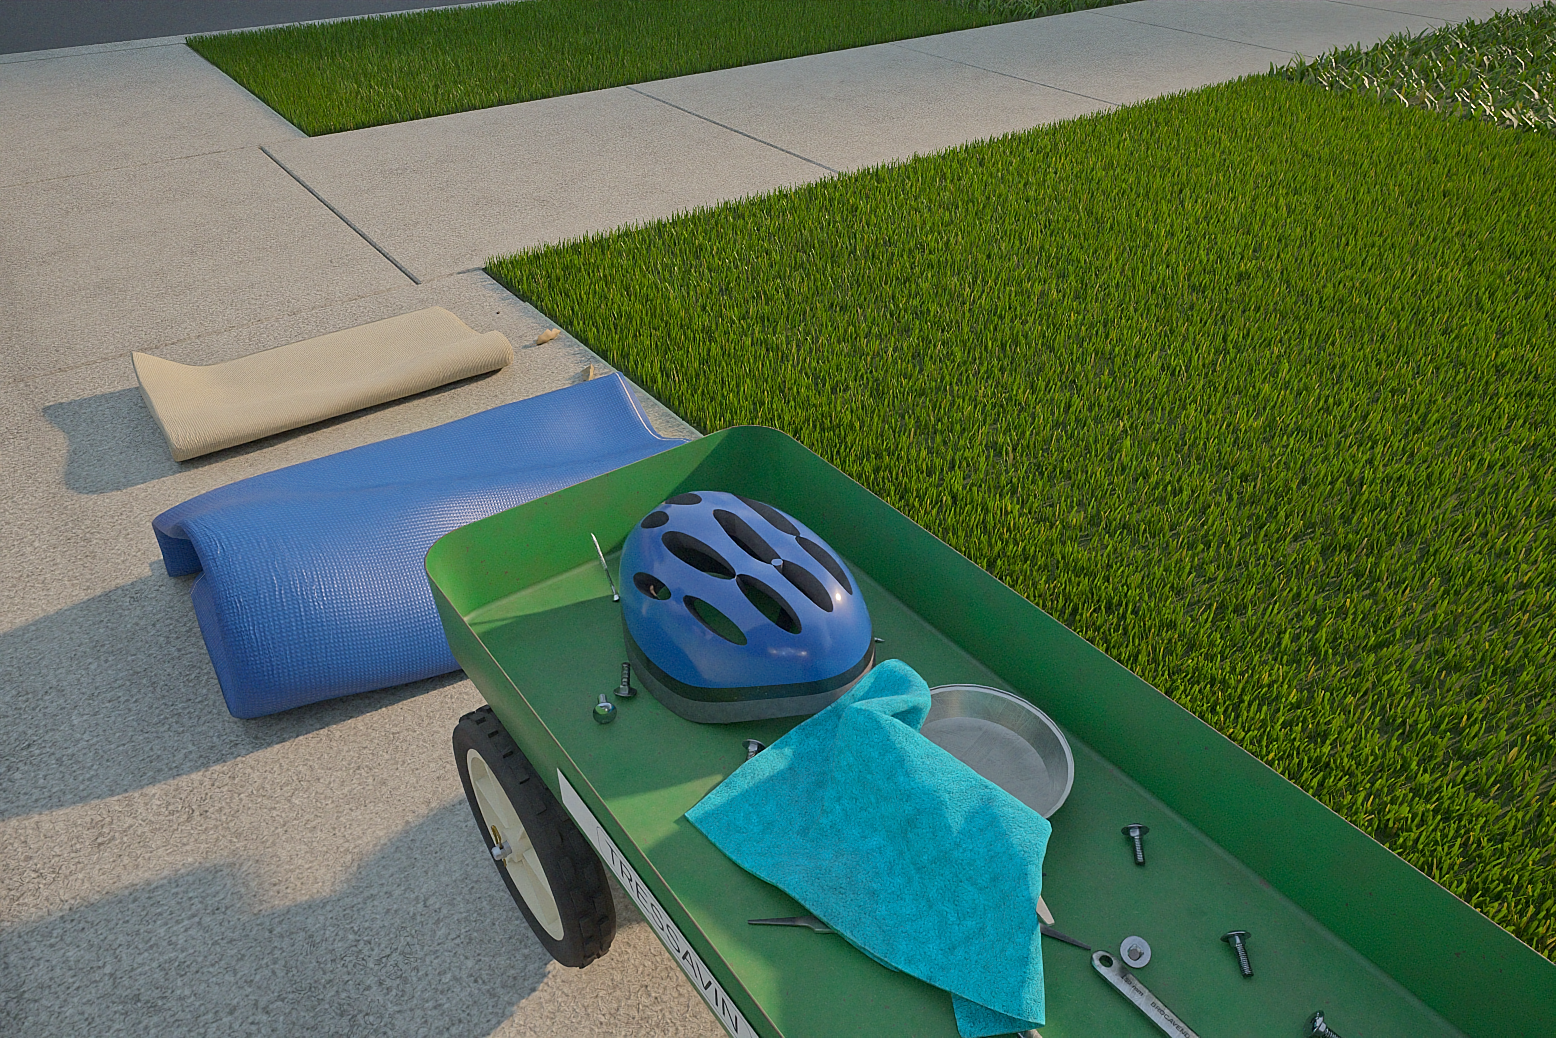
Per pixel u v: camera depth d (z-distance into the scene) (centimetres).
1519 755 121.4
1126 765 83.5
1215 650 133.7
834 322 212.5
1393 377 193.9
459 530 94.1
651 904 68.2
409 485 135.6
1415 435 174.5
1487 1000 64.7
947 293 222.4
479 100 346.0
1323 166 296.5
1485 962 64.0
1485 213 268.2
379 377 181.2
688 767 84.3
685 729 87.6
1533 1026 62.8
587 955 89.2
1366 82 377.7
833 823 78.2
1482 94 358.7
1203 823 78.9
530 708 76.2
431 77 369.1
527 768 87.3
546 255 238.8
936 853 71.8
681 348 204.5
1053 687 87.4
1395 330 209.8
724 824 79.4
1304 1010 68.3
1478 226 257.0
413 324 207.5
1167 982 69.8
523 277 228.7
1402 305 219.6
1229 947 71.9
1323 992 69.3
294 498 126.8
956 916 70.2
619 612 99.6
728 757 85.2
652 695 90.6
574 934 87.1
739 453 110.8
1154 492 162.0
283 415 171.1
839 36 428.4
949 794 73.3
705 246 241.0
